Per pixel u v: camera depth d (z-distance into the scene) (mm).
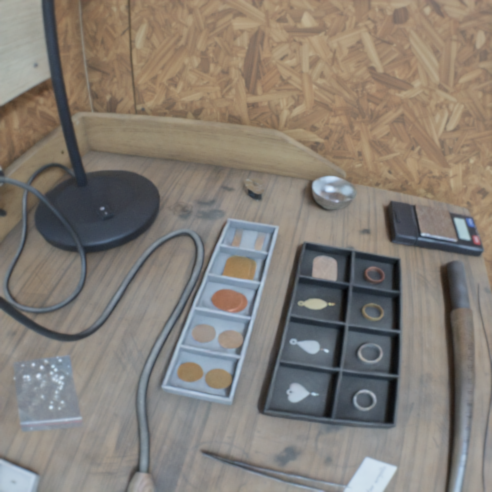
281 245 423
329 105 471
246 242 418
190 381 294
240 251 397
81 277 351
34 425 245
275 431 268
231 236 424
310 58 419
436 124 453
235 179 508
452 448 251
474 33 328
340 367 300
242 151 500
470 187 521
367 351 326
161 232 425
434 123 453
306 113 489
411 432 267
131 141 519
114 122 494
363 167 543
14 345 300
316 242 430
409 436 264
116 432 254
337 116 483
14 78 325
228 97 491
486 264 648
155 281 374
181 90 493
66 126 364
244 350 308
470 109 418
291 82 454
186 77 474
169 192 479
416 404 287
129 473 228
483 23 312
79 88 486
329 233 442
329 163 496
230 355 303
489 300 379
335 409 271
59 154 470
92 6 387
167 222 438
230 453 251
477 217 564
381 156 519
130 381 292
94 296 353
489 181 501
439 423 272
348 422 262
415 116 452
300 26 384
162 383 294
